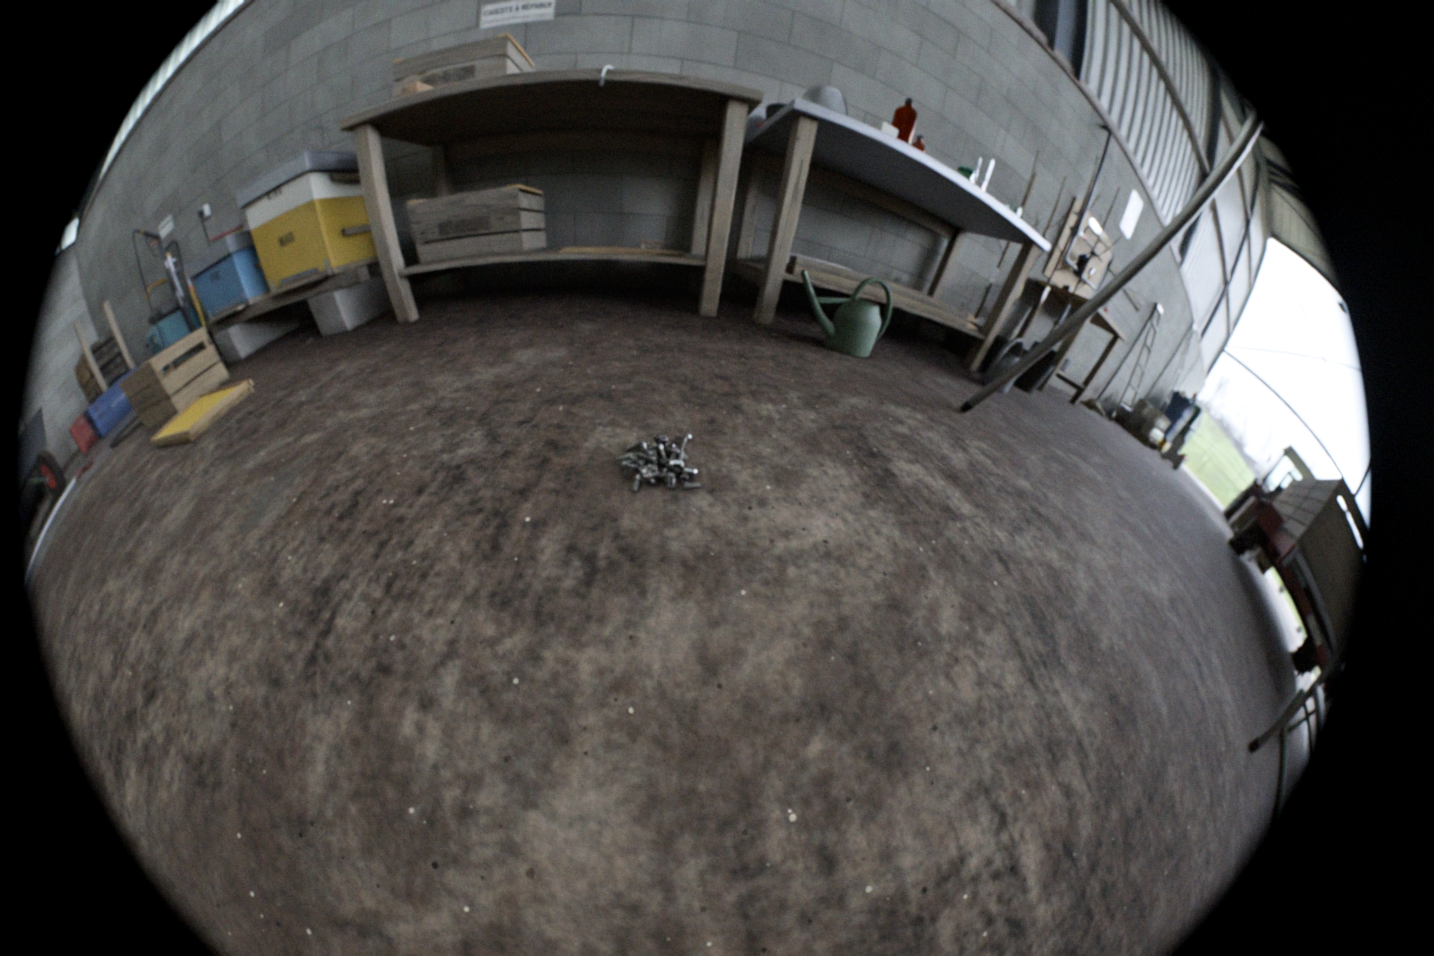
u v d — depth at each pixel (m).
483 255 0.946
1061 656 0.254
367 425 0.445
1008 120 0.752
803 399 0.682
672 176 1.163
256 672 0.136
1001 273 1.515
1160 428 2.000
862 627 0.294
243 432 0.376
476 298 1.246
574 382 0.619
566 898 0.109
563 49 0.643
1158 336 1.704
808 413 0.633
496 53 0.452
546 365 0.674
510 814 0.146
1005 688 0.234
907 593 0.329
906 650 0.275
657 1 0.522
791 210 0.870
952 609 0.313
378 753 0.145
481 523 0.335
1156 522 0.583
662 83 0.545
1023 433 0.840
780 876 0.132
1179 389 2.478
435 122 0.574
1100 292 0.352
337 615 0.213
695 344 0.874
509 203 0.831
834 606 0.311
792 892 0.123
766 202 1.285
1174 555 0.442
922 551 0.381
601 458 0.448
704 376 0.704
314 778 0.105
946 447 0.626
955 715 0.220
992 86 0.627
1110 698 0.194
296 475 0.328
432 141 0.732
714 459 0.476
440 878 0.095
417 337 0.811
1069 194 0.966
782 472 0.472
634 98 0.642
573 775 0.177
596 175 1.113
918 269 1.550
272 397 0.495
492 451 0.432
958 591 0.334
